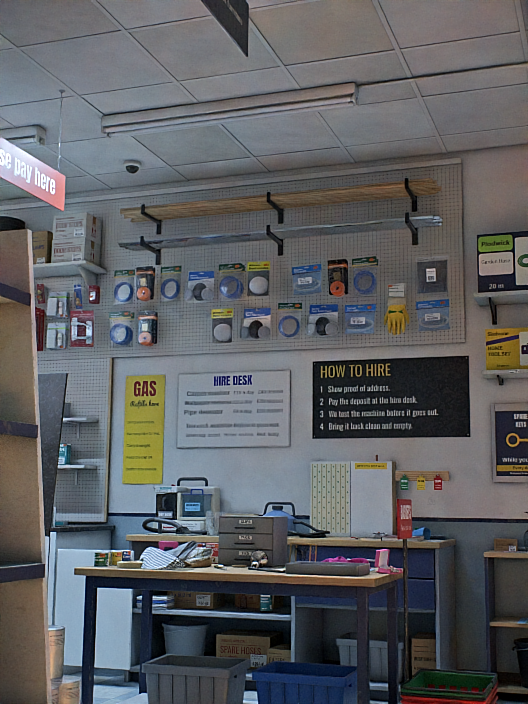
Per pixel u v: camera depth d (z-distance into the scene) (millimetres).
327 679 3861
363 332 6051
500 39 4711
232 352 6498
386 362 6145
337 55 4894
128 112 5638
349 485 5982
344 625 5989
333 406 6216
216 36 4706
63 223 6797
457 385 5975
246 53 3439
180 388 6581
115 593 5728
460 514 5858
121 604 5705
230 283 6567
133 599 5898
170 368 6642
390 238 6242
